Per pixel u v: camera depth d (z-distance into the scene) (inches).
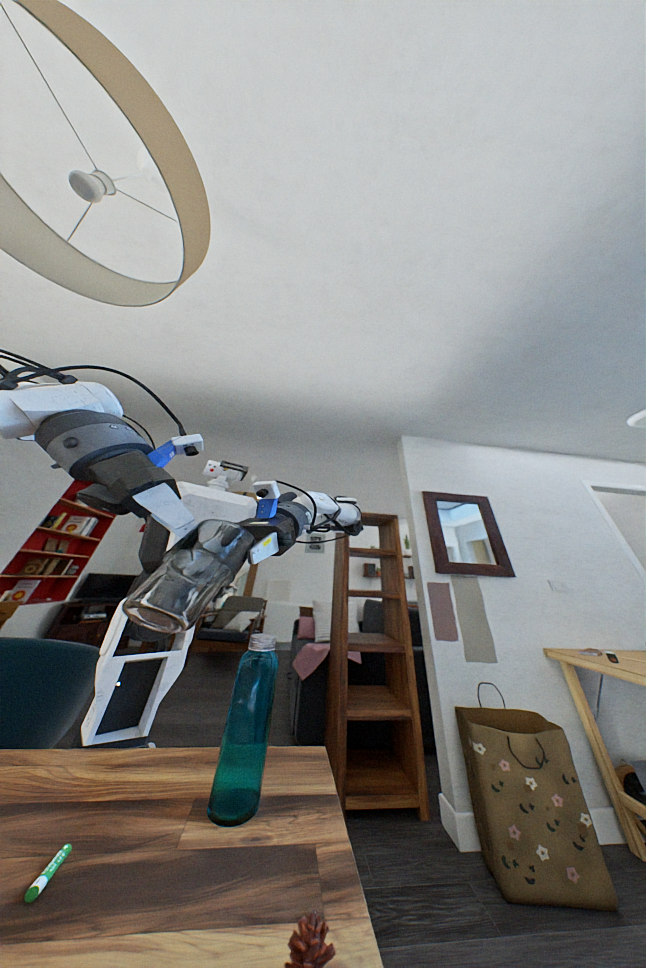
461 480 78.87
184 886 9.59
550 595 61.42
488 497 76.38
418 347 54.70
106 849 10.72
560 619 58.45
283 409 77.07
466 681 49.29
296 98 27.10
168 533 25.10
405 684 52.73
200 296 46.92
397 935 27.85
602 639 57.13
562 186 32.02
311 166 31.50
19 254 25.82
